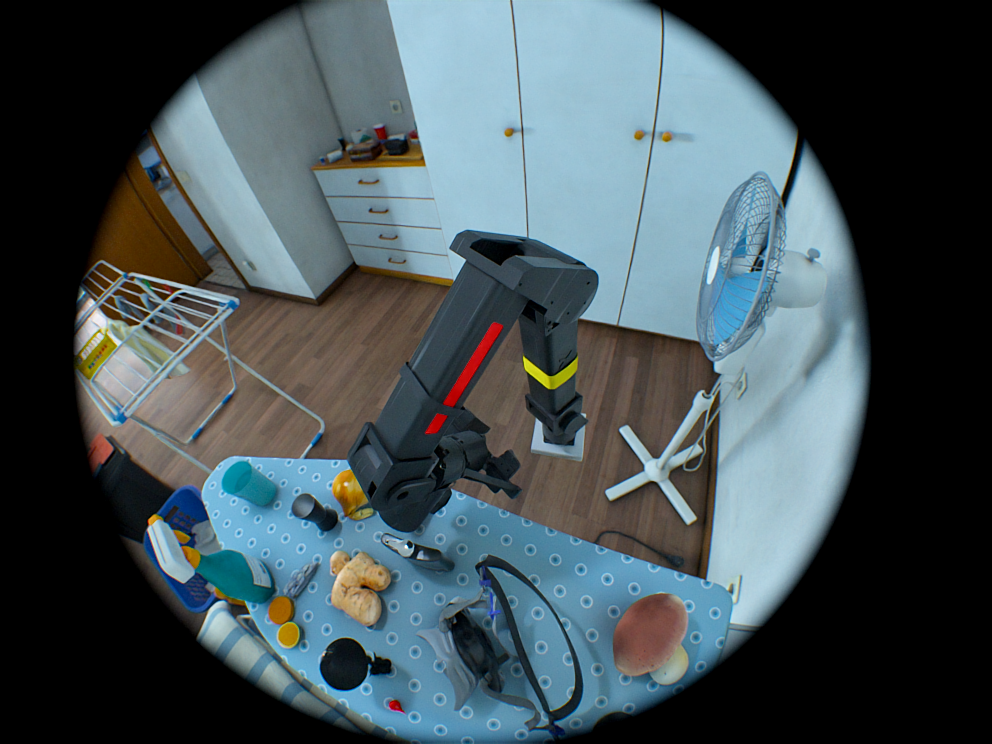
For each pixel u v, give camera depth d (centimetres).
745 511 94.9
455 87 127.8
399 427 31.1
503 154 141.8
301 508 55.2
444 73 125.0
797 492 70.1
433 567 48.7
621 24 90.7
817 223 83.3
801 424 77.0
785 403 88.4
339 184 210.4
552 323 33.6
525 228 164.9
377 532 56.9
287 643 45.3
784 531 70.0
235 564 47.0
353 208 221.6
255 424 188.2
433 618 47.3
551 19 97.7
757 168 104.4
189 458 140.3
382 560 53.8
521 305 29.2
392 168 186.3
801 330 87.2
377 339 218.4
